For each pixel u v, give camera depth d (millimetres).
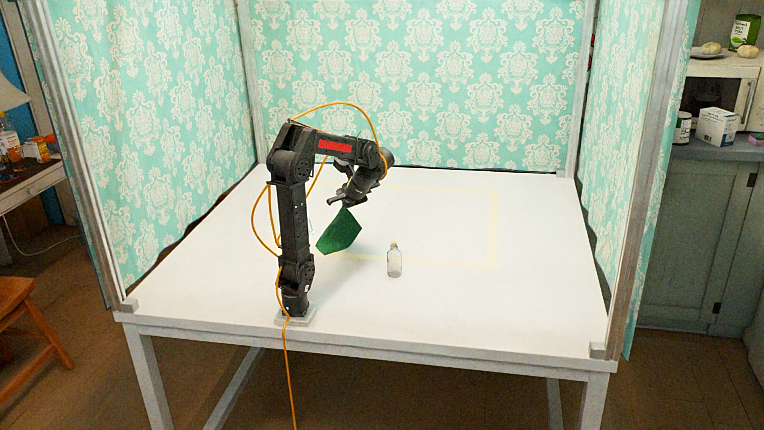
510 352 1299
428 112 2158
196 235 1823
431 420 2268
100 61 1399
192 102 1833
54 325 2885
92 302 3051
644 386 2394
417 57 2078
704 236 2416
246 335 1439
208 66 1922
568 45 1971
